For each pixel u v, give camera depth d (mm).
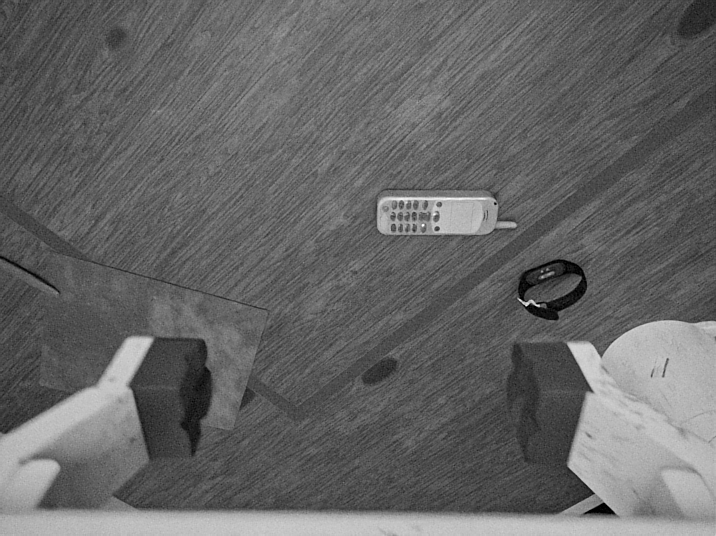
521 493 854
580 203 620
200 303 687
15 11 529
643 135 582
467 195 597
